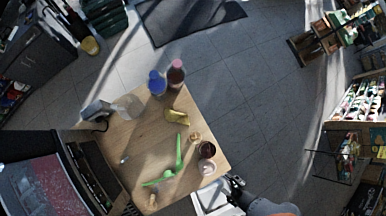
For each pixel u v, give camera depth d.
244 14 1.961
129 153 0.692
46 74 1.201
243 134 1.759
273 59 1.964
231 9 1.934
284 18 2.146
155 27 1.700
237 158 1.717
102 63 1.550
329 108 2.132
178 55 1.720
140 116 0.721
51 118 1.353
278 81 1.936
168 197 0.700
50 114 1.354
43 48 0.891
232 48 1.856
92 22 1.173
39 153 0.248
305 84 2.045
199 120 0.770
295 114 1.940
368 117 1.293
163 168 0.714
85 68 1.503
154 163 0.709
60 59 1.207
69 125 1.403
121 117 0.703
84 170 0.415
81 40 1.363
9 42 0.520
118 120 0.699
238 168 1.707
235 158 1.713
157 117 0.735
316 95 2.079
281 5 2.191
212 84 1.754
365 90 1.835
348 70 2.477
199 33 1.799
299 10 2.301
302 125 1.950
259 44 1.948
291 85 1.978
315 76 2.125
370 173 2.089
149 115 0.729
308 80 2.071
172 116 0.697
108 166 0.603
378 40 2.339
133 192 0.671
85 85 1.488
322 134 2.033
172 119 0.703
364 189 1.991
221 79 1.780
